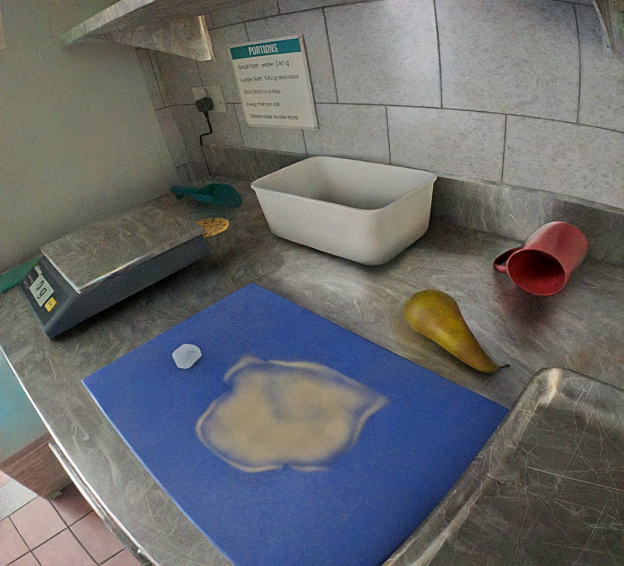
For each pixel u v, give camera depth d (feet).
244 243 2.448
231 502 1.059
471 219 2.193
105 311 2.041
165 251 2.109
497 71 1.655
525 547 0.830
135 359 1.634
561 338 1.447
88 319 2.000
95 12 2.536
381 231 1.862
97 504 1.404
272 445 1.211
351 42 2.044
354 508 1.001
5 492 3.877
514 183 1.962
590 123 1.515
